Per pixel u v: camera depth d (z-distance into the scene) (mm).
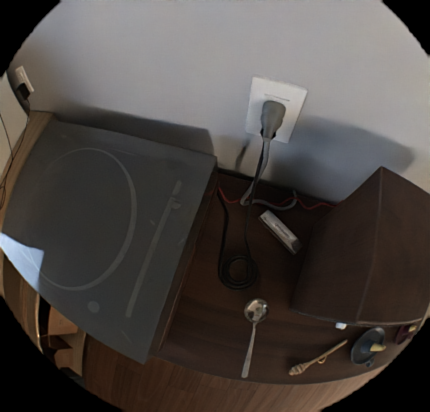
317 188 461
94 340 945
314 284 307
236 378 316
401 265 171
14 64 287
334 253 283
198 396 822
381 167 222
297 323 365
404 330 295
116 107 413
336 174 394
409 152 264
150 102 375
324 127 306
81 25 223
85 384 715
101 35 247
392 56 156
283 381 306
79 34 242
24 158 434
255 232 445
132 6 197
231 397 820
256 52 235
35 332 446
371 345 287
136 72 314
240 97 311
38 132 468
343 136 306
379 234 188
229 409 765
